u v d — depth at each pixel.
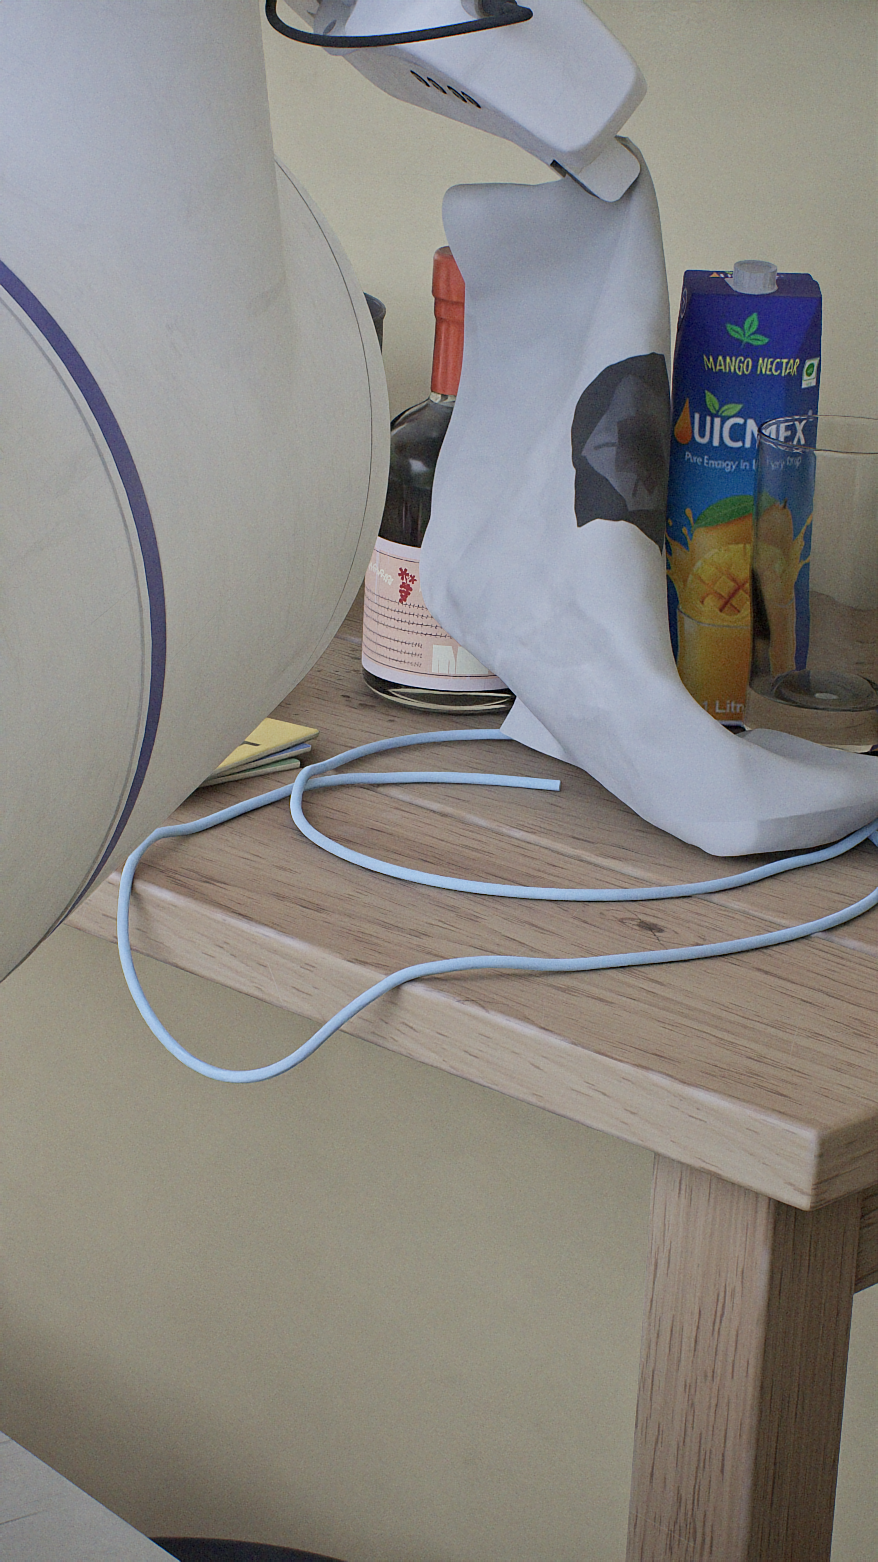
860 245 1.487
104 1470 1.942
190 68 0.665
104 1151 1.896
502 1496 1.749
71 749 0.588
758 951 1.178
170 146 0.662
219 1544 1.718
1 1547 0.757
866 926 1.205
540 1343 1.714
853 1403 1.596
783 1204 1.087
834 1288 1.116
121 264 0.655
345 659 1.472
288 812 1.287
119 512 0.614
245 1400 1.858
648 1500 1.136
